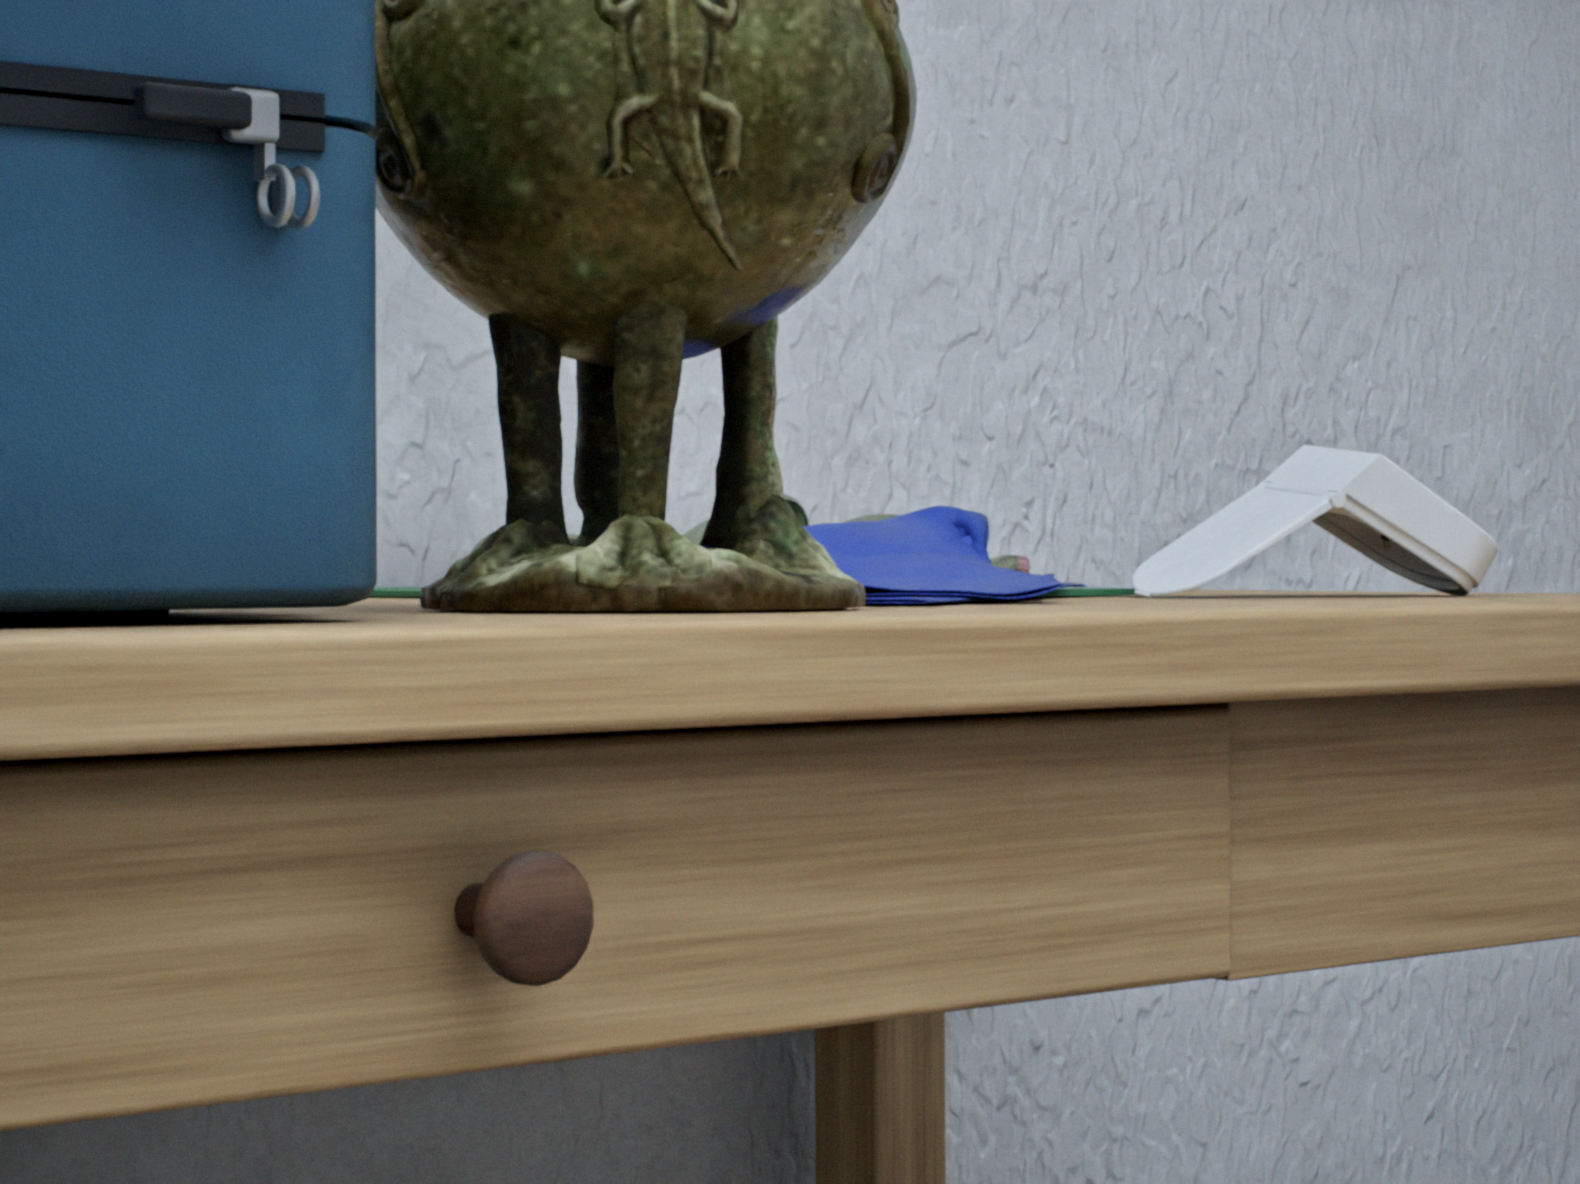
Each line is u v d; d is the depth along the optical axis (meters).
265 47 0.828
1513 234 1.976
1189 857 1.034
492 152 0.935
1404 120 1.910
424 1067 0.850
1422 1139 1.924
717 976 0.912
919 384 1.666
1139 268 1.768
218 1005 0.810
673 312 0.967
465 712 0.821
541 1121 1.516
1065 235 1.732
